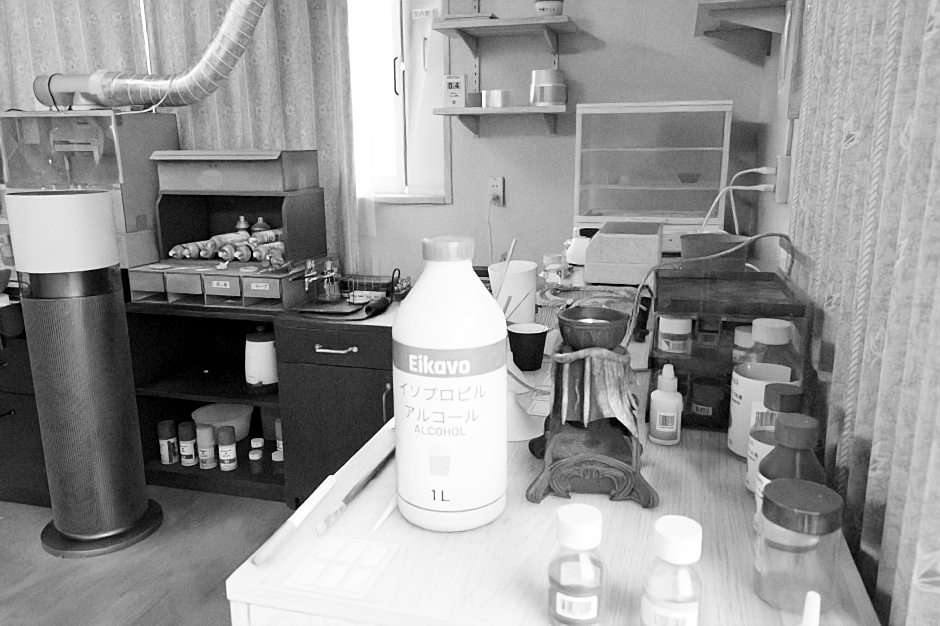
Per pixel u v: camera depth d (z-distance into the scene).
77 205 1.835
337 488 0.666
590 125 2.232
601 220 1.977
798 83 1.344
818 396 0.788
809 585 0.518
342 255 2.589
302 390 2.095
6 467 2.221
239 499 2.291
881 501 0.572
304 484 2.167
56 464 1.964
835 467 0.690
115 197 2.297
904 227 0.528
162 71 2.599
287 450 2.156
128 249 2.298
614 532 0.588
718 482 0.672
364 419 2.062
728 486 0.664
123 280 2.381
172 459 2.390
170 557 1.977
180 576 1.890
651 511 0.621
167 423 2.375
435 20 2.460
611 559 0.551
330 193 2.560
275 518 2.173
